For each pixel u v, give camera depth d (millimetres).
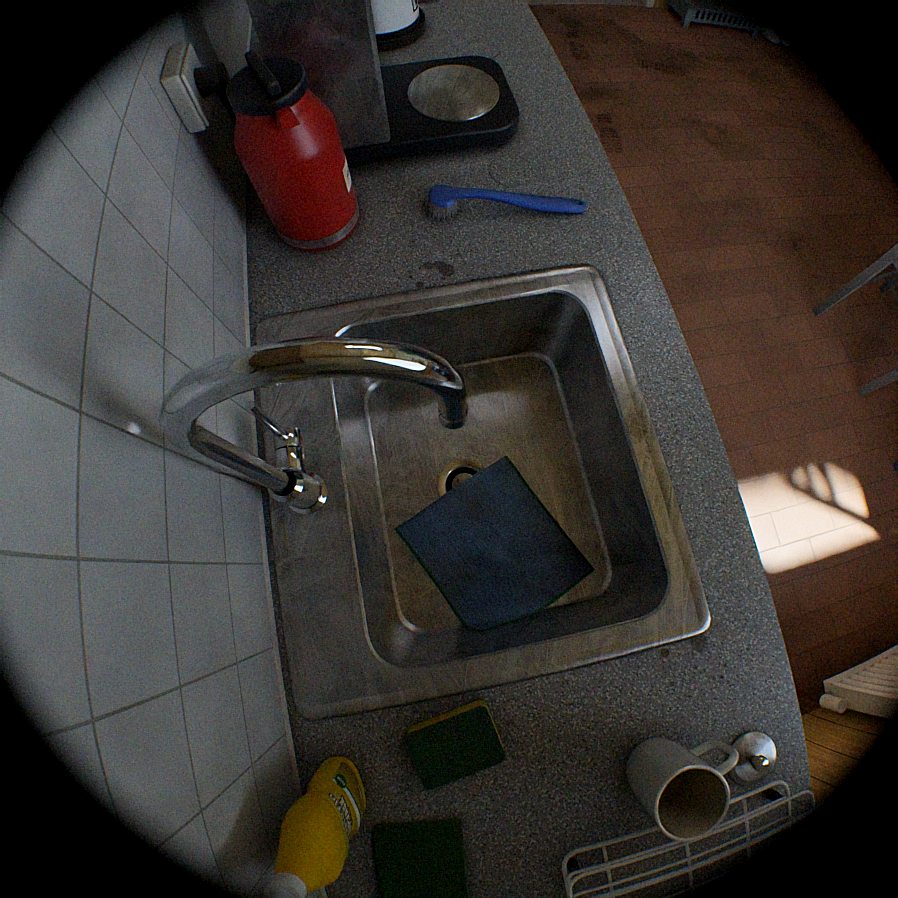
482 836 458
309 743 485
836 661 1322
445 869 439
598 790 472
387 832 451
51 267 265
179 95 457
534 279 652
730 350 1631
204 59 576
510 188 703
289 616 521
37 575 218
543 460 754
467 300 642
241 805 352
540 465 751
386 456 755
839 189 1888
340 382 651
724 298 1695
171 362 412
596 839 456
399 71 729
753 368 1612
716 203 1831
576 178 711
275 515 555
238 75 458
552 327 729
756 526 1451
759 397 1580
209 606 396
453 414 341
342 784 426
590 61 2093
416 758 455
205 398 234
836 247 1784
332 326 630
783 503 1472
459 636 625
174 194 460
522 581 698
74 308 286
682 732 489
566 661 509
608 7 2265
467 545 713
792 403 1575
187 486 403
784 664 508
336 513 557
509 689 504
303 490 493
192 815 284
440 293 644
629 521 621
